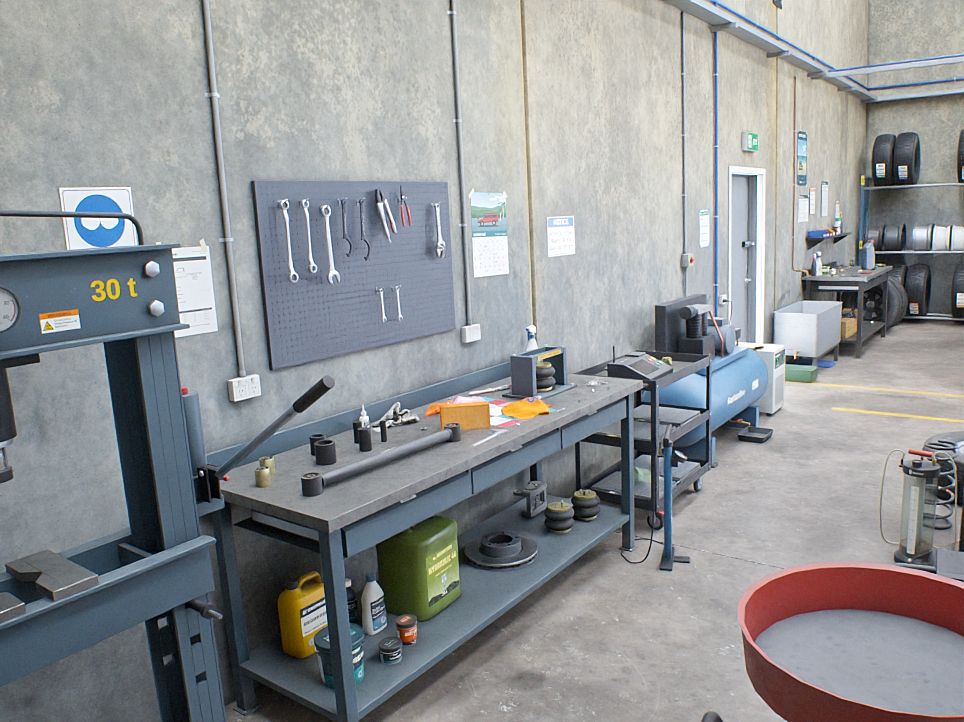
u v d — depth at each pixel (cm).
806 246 888.7
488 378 396.3
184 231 256.3
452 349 376.0
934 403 653.0
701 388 505.8
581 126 459.1
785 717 102.8
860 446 548.8
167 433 201.4
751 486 482.2
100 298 182.5
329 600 234.2
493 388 378.7
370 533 243.7
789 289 842.8
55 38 217.5
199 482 213.6
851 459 522.1
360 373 327.3
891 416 620.8
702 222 623.1
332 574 231.1
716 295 653.9
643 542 409.0
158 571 200.1
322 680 260.6
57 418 226.8
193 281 260.2
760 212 748.2
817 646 119.0
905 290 1018.0
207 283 264.7
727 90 650.1
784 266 821.1
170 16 245.7
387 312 334.9
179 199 253.9
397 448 274.1
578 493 395.6
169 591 203.1
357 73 313.1
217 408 271.8
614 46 485.2
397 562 299.0
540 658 305.6
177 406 203.3
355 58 311.5
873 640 119.5
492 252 396.1
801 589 128.9
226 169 267.4
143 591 197.0
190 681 211.8
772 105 752.4
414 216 344.2
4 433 171.4
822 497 457.3
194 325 261.6
